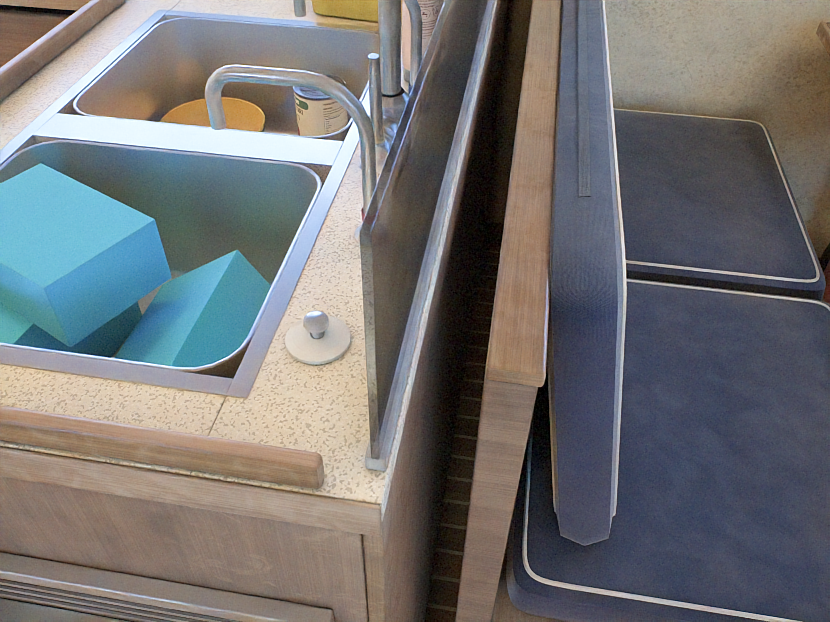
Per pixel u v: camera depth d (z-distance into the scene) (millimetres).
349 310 591
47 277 586
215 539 542
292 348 551
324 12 1035
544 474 974
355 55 1025
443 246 704
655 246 1343
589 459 759
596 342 644
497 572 813
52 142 778
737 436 1033
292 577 565
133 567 603
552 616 887
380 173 741
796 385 1099
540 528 916
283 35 1024
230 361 551
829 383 1099
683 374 1118
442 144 785
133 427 468
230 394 523
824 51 1604
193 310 664
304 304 595
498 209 2038
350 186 723
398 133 699
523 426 627
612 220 697
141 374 536
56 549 604
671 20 1613
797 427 1041
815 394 1083
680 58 1667
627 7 1610
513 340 599
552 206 740
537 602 869
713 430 1042
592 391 687
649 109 1763
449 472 1532
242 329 688
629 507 940
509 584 890
